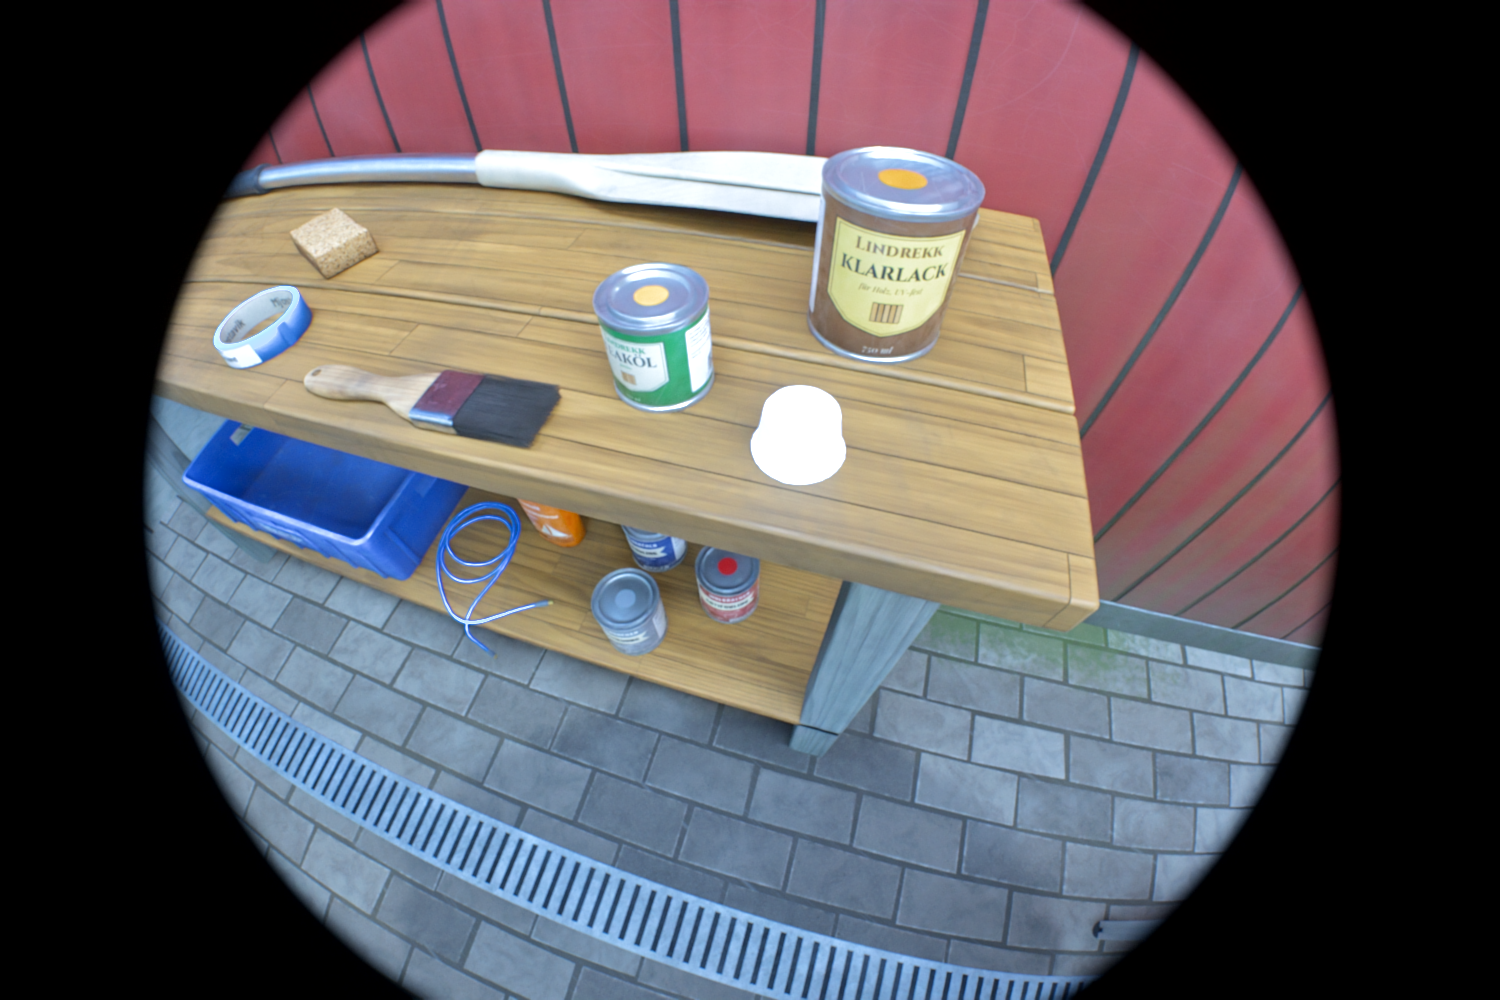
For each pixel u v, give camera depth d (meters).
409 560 0.953
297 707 1.042
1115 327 0.609
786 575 0.967
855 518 0.309
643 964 0.800
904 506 0.314
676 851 0.911
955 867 0.882
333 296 0.463
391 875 0.863
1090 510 0.873
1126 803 0.927
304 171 0.613
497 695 1.075
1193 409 0.657
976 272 0.466
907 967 0.788
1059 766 0.979
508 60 0.546
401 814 0.927
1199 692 1.046
